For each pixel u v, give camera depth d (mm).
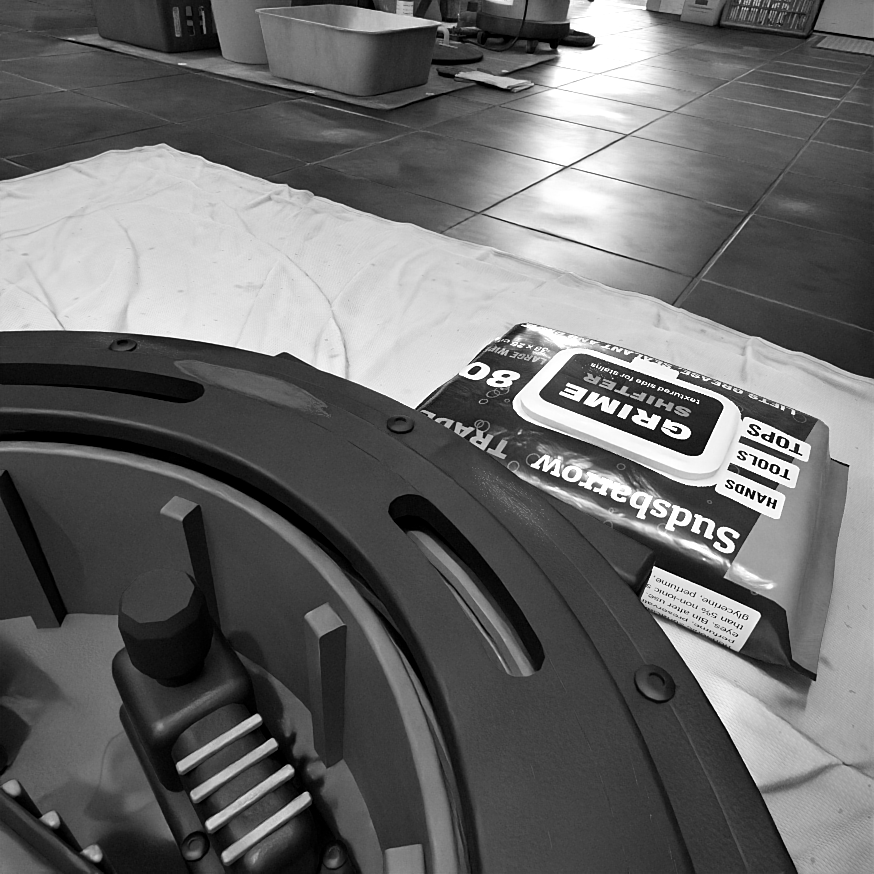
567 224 907
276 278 686
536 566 197
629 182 1084
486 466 244
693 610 355
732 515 357
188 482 230
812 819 302
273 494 222
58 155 966
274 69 1485
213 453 228
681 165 1188
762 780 309
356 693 211
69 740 247
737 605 339
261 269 704
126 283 643
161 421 236
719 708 335
